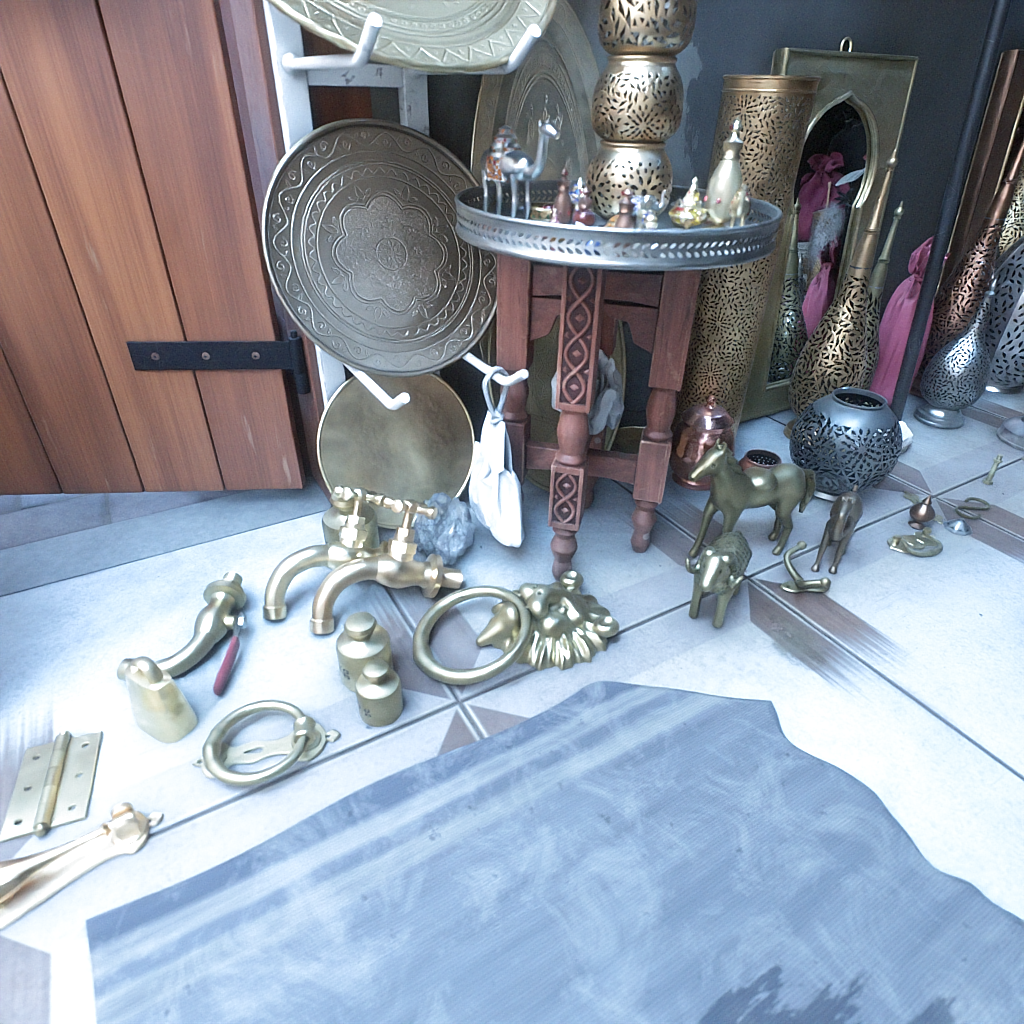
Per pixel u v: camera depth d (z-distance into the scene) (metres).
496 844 0.512
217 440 0.866
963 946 0.458
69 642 0.692
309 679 0.655
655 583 0.794
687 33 0.599
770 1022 0.418
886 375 1.194
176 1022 0.411
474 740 0.598
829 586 0.786
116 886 0.484
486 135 0.757
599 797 0.548
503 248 0.546
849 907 0.478
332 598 0.701
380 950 0.448
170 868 0.496
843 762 0.587
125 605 0.742
